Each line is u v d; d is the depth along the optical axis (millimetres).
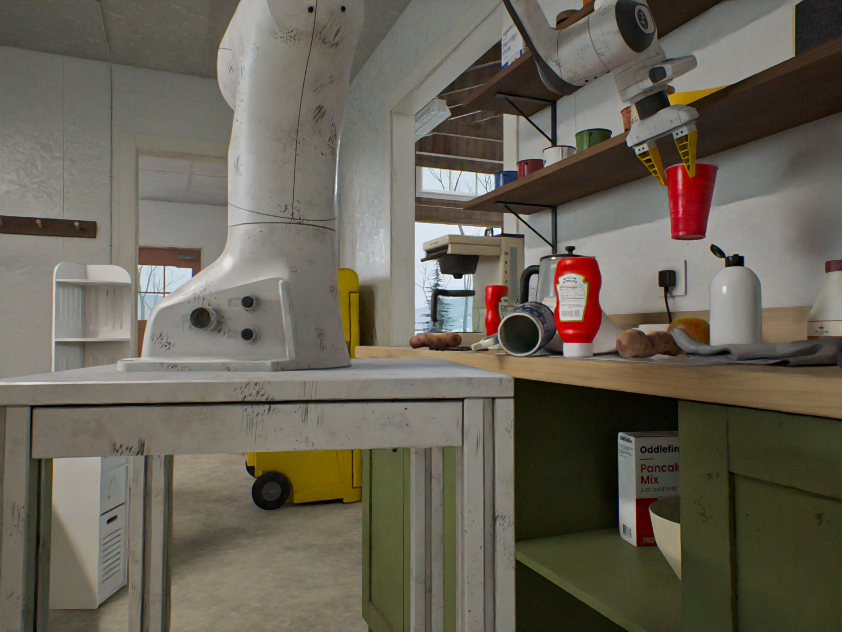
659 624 931
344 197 4366
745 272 996
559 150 1700
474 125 6431
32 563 459
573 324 983
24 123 3775
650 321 1589
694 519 728
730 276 998
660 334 954
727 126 1245
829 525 593
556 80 1079
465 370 582
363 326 3928
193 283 613
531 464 1314
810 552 609
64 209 3839
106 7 3296
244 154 620
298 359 594
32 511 457
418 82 3074
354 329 3559
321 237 636
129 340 2430
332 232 654
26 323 3752
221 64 688
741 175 1369
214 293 600
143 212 7909
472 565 489
